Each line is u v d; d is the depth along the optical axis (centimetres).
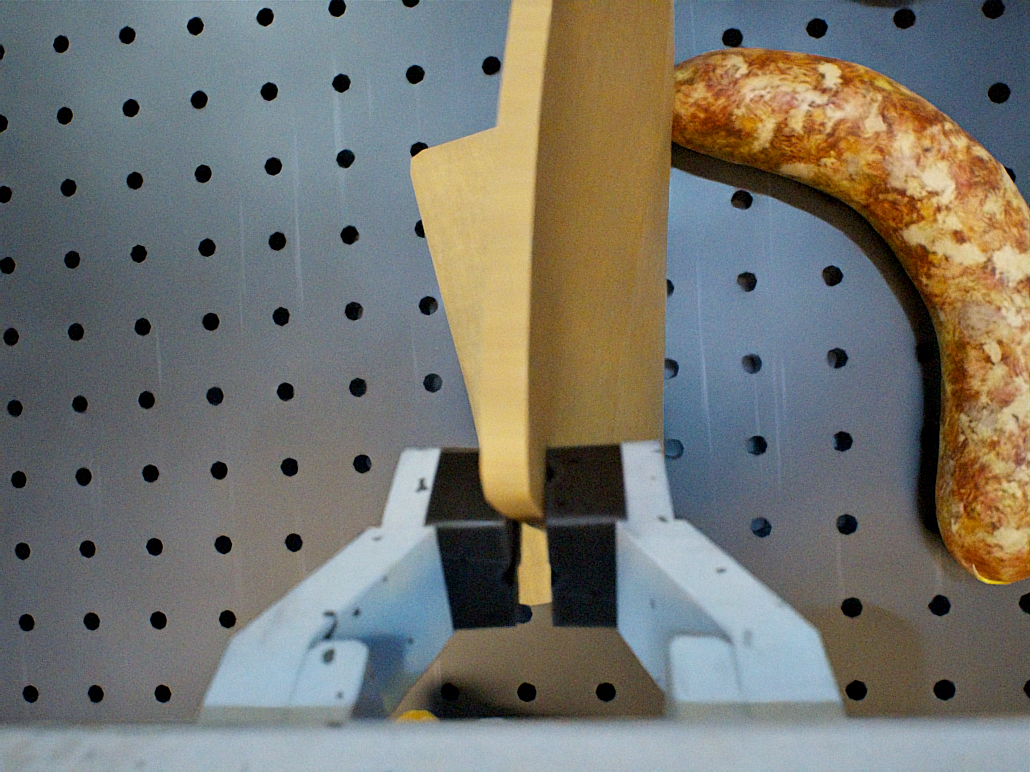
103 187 26.6
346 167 26.4
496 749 5.5
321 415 25.6
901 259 21.7
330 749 5.5
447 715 25.0
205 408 26.1
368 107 25.3
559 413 11.7
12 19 27.1
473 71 24.8
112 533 26.6
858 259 23.3
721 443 23.8
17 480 27.4
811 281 23.5
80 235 26.7
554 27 8.2
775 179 23.6
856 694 23.7
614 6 11.8
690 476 24.0
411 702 25.2
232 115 26.0
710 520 23.9
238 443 26.0
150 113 26.4
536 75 7.6
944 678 23.0
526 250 7.2
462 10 24.9
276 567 25.8
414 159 24.7
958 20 22.9
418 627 8.9
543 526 11.6
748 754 5.3
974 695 22.9
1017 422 19.7
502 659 24.8
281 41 25.7
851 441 23.4
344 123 25.4
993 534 20.0
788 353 23.6
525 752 5.4
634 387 15.9
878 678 23.2
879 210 21.1
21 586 27.1
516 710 24.7
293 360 25.7
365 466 26.4
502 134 7.5
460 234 24.5
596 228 12.7
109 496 26.6
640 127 14.7
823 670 6.6
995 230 19.8
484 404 6.8
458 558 9.0
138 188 26.4
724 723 5.6
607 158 12.8
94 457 26.7
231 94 26.0
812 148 20.8
